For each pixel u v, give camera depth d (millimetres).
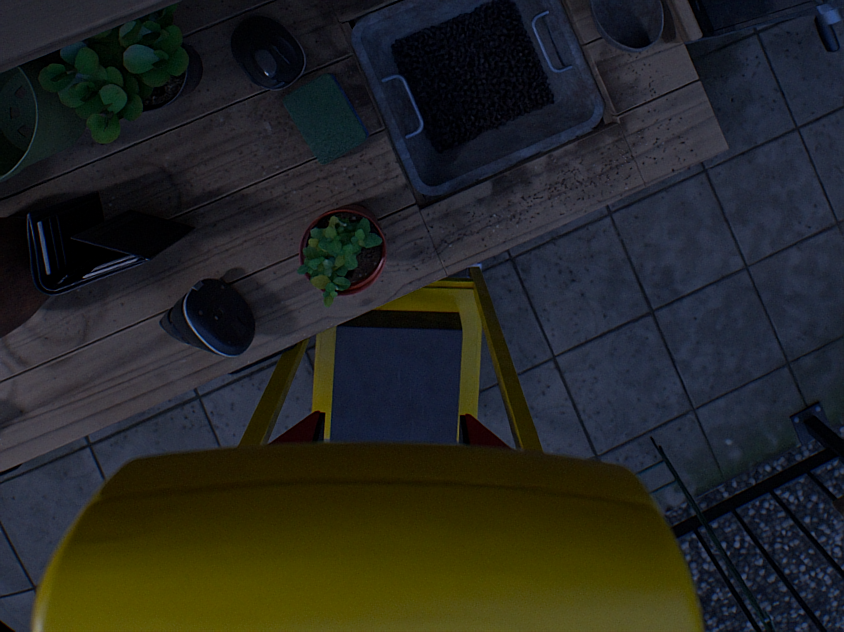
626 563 54
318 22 705
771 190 1644
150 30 558
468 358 1347
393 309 1341
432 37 803
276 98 697
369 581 51
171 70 556
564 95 795
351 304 692
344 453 63
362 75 719
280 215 692
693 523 1466
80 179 677
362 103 703
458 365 1246
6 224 609
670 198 1623
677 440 1594
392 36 787
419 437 1234
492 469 62
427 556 52
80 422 665
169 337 676
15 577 1457
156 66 541
